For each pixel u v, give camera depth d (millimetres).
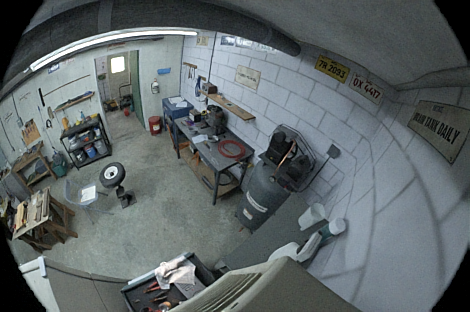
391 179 307
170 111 2492
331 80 936
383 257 141
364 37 265
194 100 2677
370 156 671
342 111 969
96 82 1536
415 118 246
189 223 1842
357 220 386
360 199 482
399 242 123
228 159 1745
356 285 148
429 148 137
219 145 1910
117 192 1496
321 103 1088
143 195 1945
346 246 327
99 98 1764
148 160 2499
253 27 591
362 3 105
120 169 1444
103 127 2143
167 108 2588
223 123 2236
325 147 1202
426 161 140
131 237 1397
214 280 710
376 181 423
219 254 1601
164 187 2174
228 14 462
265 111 1582
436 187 79
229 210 2154
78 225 1065
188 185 2329
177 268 698
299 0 252
